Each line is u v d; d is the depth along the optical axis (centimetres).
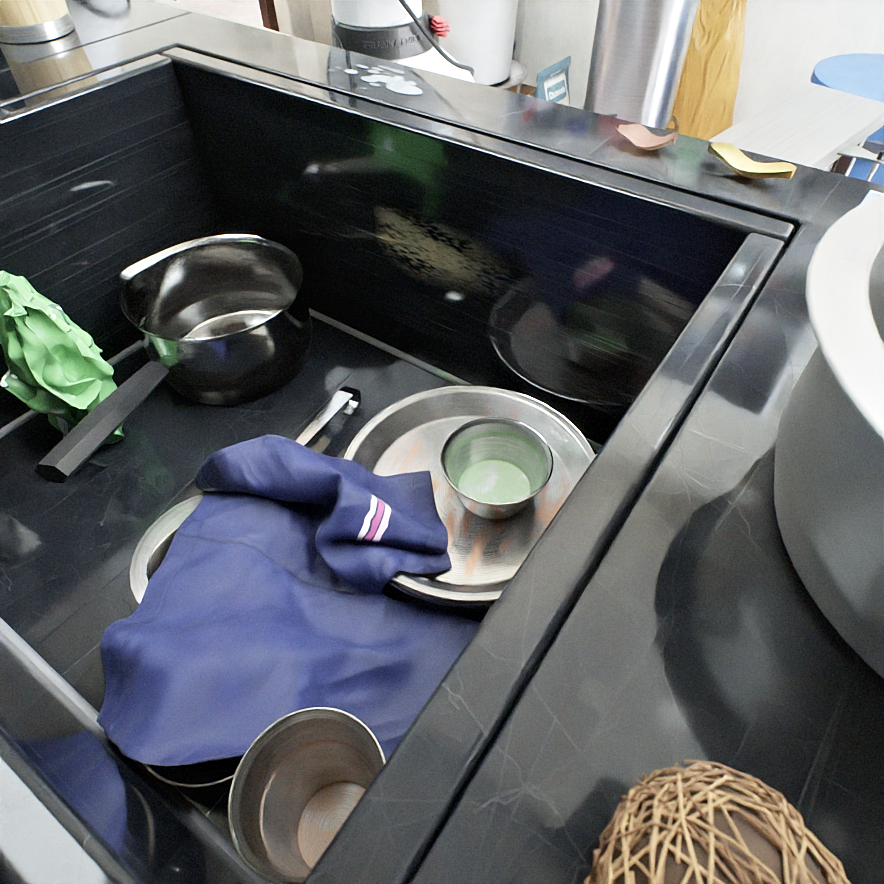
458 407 55.3
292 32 234.8
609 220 40.1
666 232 38.4
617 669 18.5
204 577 42.1
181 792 36.8
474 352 56.0
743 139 96.3
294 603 43.4
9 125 46.2
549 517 48.4
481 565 45.6
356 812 16.3
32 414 56.9
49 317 45.8
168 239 61.3
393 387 59.5
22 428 56.0
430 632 42.7
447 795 16.5
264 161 55.9
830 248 18.1
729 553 21.2
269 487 45.3
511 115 45.4
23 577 46.1
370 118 46.0
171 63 54.2
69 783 18.6
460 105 46.6
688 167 39.9
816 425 18.0
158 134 55.9
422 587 42.3
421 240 50.8
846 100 106.6
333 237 57.1
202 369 53.5
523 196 42.6
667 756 17.0
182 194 60.5
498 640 19.3
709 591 20.2
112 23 59.8
